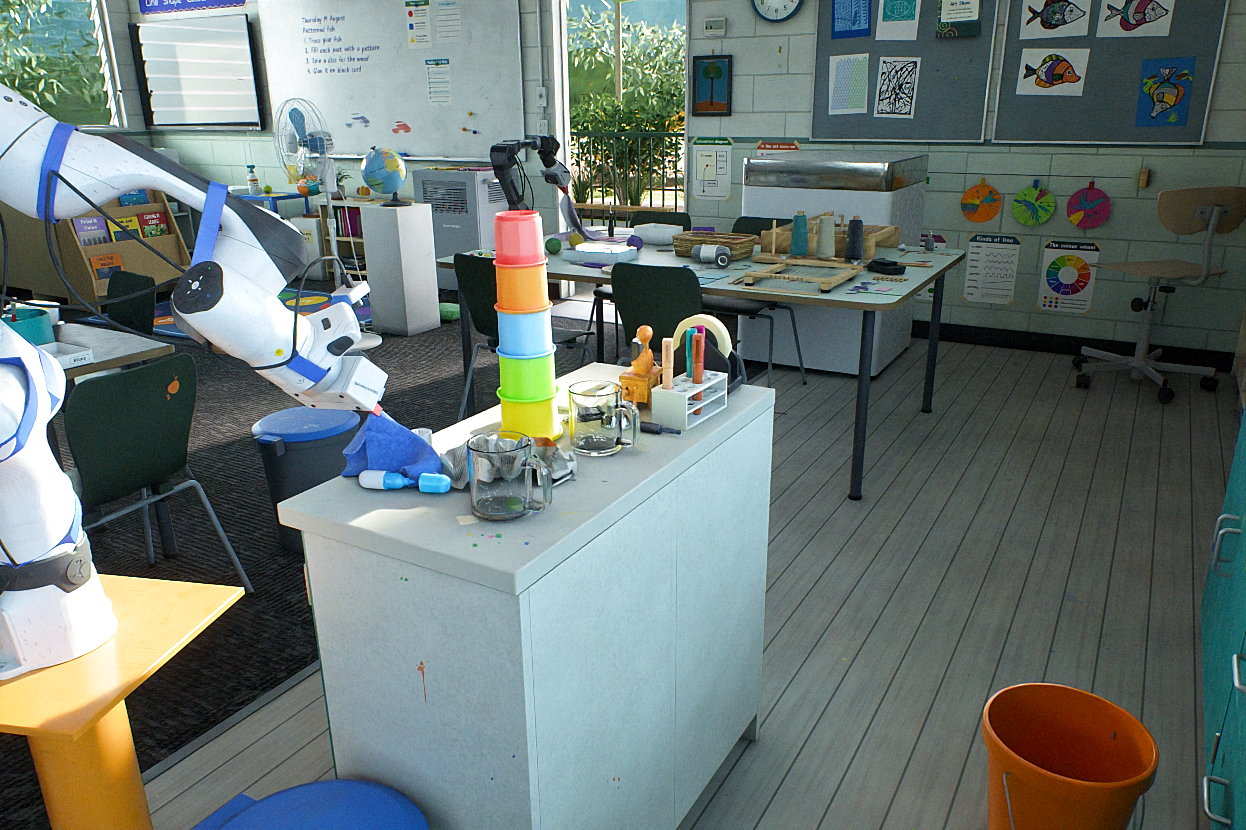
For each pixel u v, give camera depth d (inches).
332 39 258.71
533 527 44.29
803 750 73.40
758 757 72.66
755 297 115.31
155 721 77.60
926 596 96.04
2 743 75.08
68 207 40.90
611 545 47.36
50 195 40.06
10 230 241.68
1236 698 59.37
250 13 272.19
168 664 85.53
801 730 75.74
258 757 73.19
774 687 81.34
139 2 294.91
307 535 46.99
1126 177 170.57
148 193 250.16
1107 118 171.01
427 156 253.80
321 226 268.51
